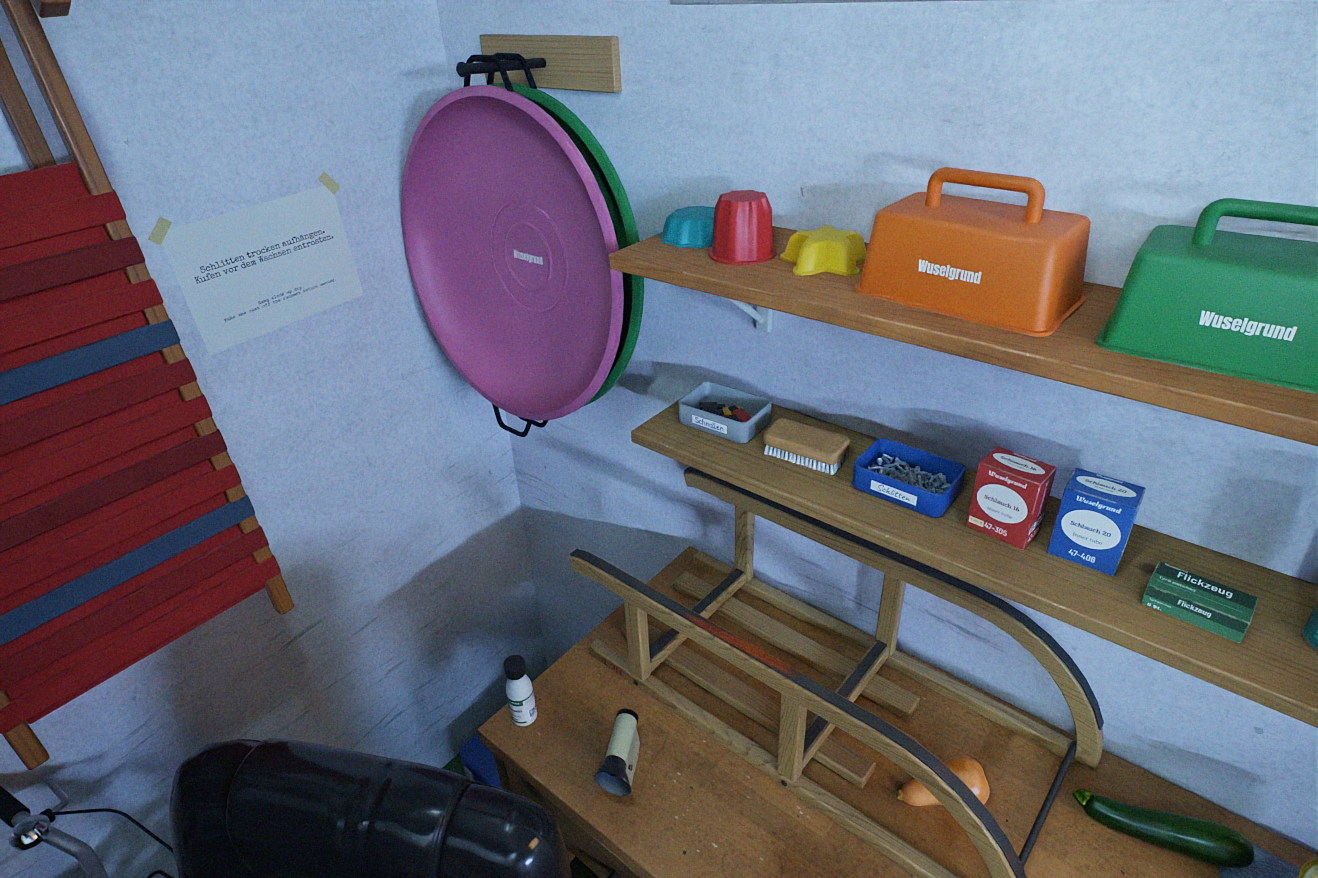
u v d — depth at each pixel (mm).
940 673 1262
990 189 936
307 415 1477
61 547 926
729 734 1185
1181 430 912
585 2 1207
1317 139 728
